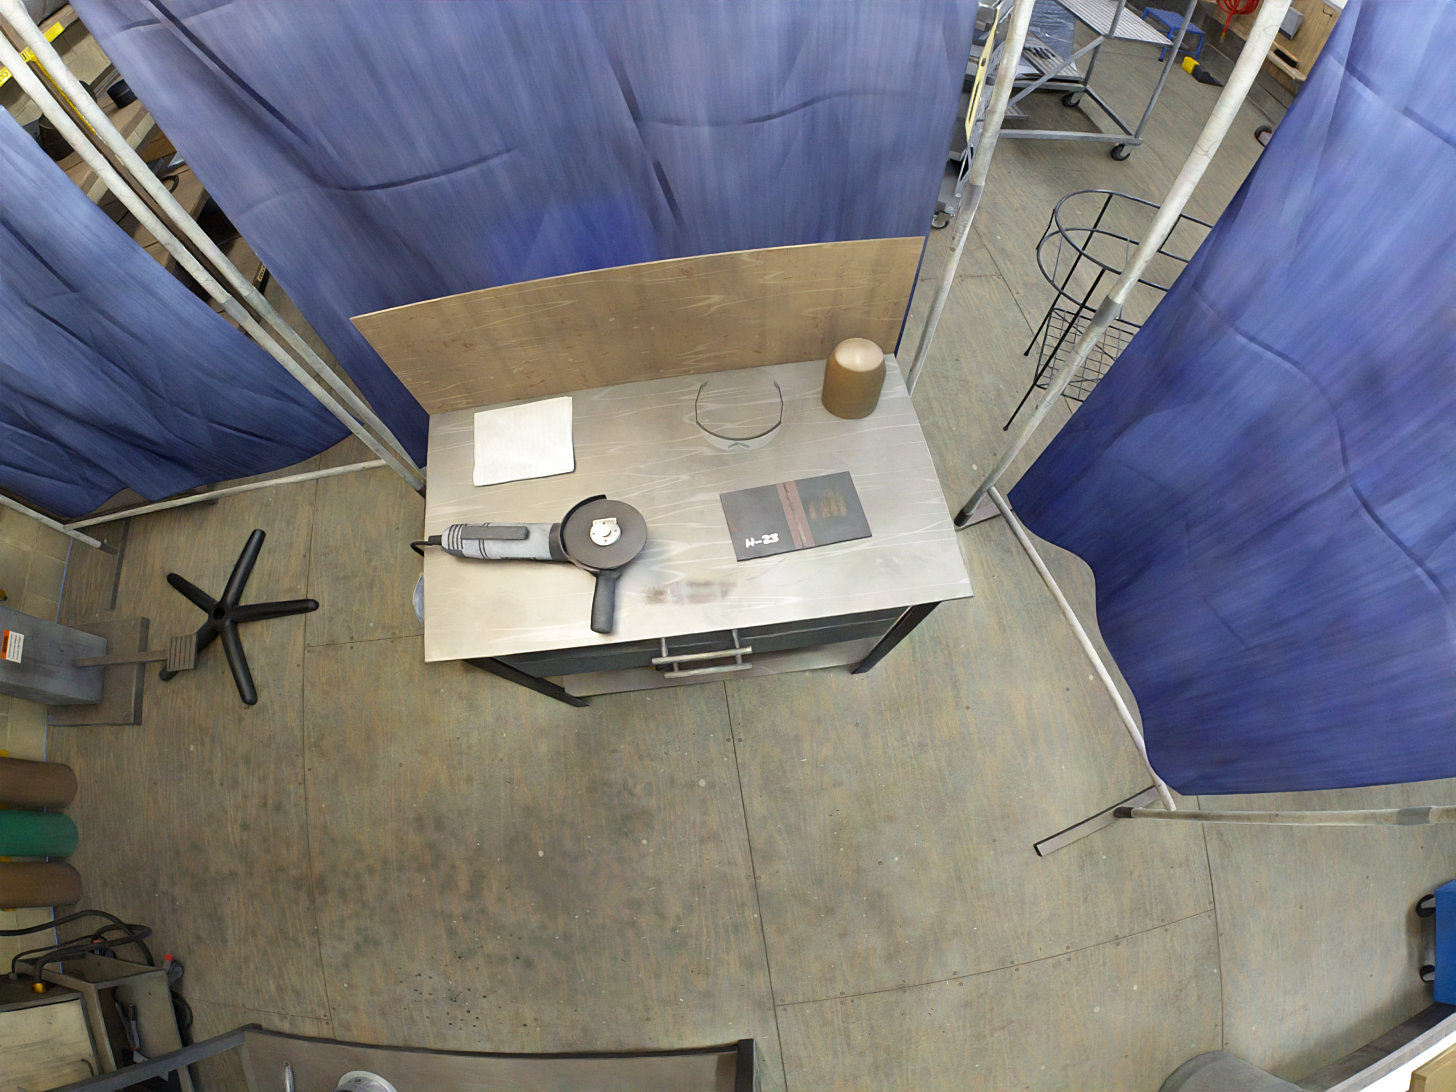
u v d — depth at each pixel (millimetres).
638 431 1131
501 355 1045
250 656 1966
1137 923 1472
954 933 1526
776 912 1592
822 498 1052
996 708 1743
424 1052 1415
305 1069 1379
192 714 1905
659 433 1126
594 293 934
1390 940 1285
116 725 1907
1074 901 1521
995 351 2174
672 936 1586
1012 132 2440
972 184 1067
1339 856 1439
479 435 1149
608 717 1821
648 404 1150
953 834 1628
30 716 1857
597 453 1121
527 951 1590
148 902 1667
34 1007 995
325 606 2011
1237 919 1427
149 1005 1422
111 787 1822
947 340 2204
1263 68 2507
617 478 1100
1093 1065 1322
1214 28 2783
